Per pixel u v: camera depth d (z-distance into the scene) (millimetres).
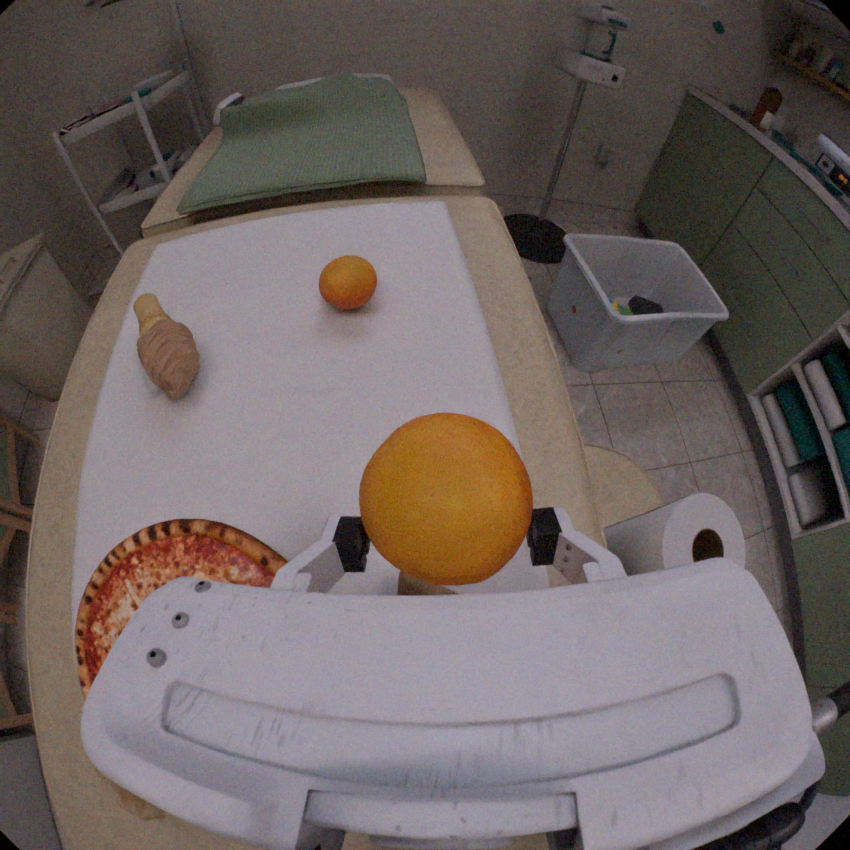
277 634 85
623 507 503
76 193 1064
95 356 376
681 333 1073
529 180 1492
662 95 974
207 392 355
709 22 570
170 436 332
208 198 493
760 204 817
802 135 700
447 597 95
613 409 1159
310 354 378
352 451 334
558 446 346
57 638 226
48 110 640
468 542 110
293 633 85
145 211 1315
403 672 74
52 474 304
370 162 529
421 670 74
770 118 653
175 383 317
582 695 62
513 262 459
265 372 367
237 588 100
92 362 372
